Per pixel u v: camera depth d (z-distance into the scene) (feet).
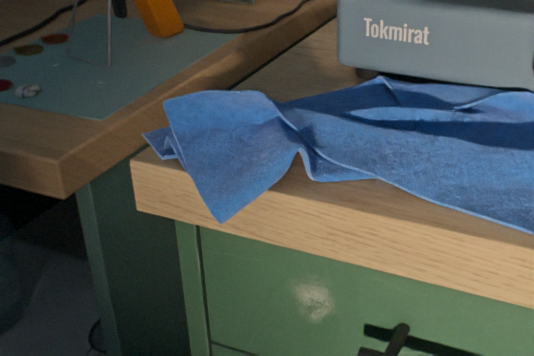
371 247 1.461
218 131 1.649
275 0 3.137
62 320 3.399
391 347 1.616
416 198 1.478
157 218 2.349
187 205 1.608
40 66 2.393
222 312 1.919
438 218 1.412
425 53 1.908
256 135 1.643
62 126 1.999
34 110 2.092
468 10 1.822
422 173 1.520
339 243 1.489
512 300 1.387
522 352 1.597
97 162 1.968
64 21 2.846
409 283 1.633
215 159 1.579
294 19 2.945
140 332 2.383
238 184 1.486
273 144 1.557
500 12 1.796
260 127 1.671
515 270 1.354
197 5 3.059
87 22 2.821
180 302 2.588
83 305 3.496
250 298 1.854
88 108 2.096
